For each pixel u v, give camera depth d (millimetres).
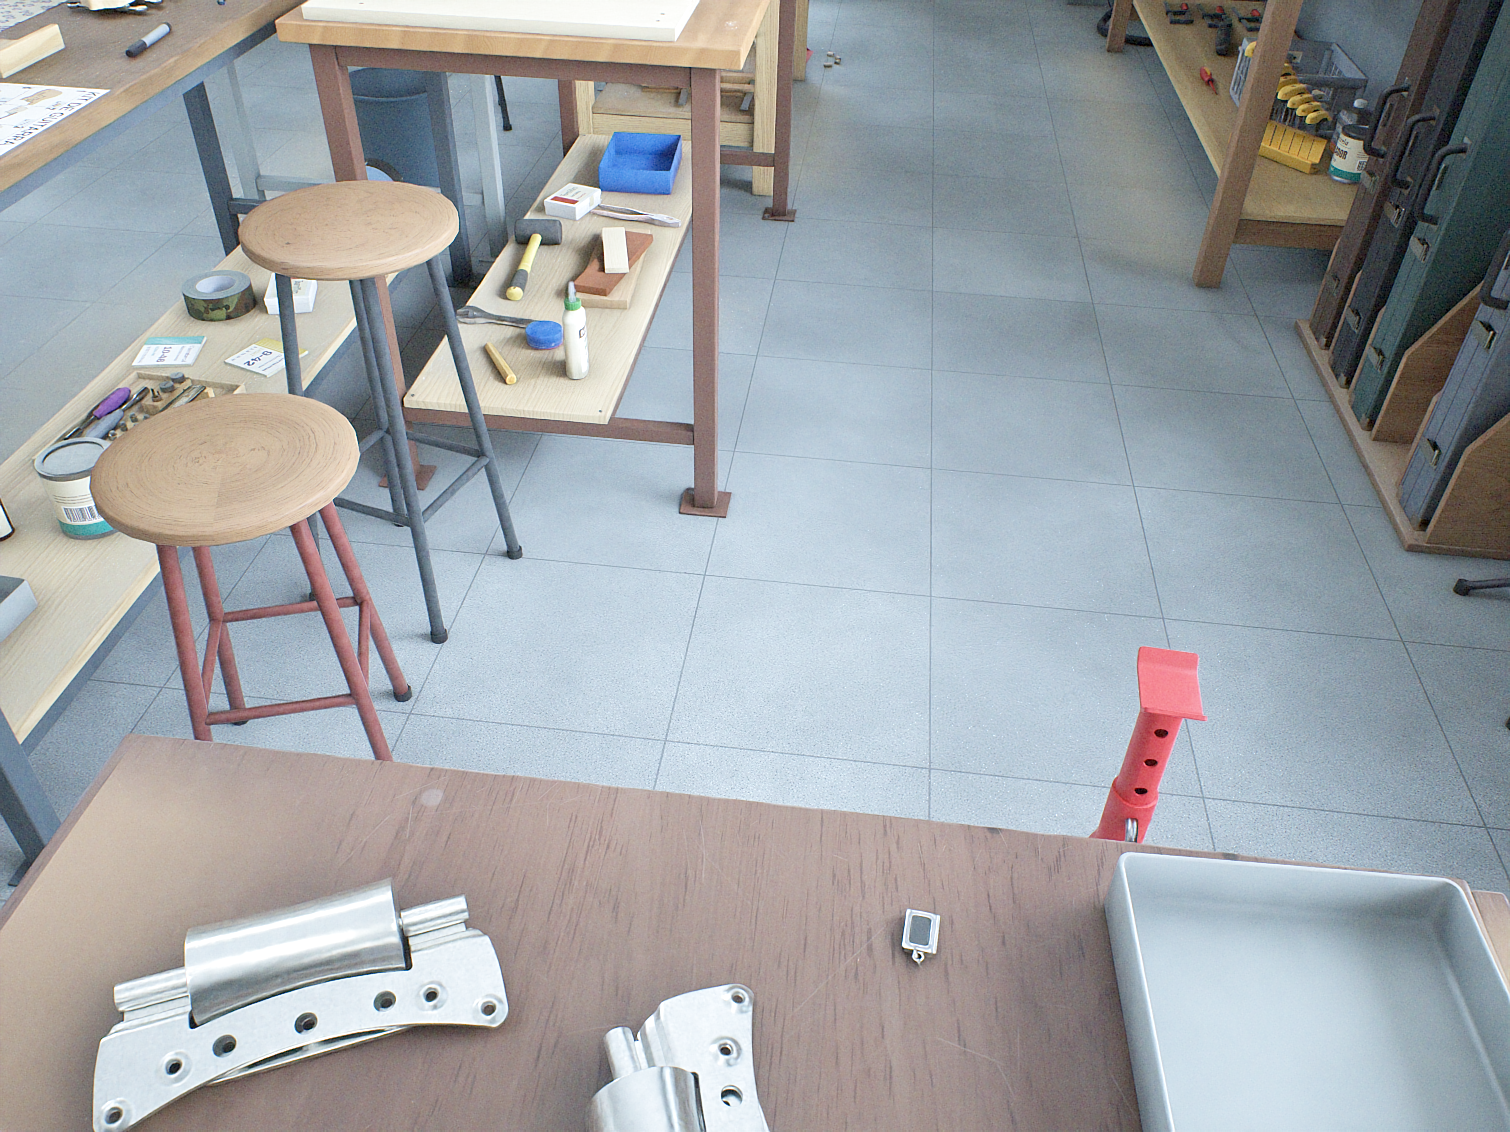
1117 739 1845
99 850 491
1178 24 4291
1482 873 1665
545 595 2076
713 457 2203
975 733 1848
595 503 2289
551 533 2213
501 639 1987
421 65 1824
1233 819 1729
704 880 487
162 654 1939
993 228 3343
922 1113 414
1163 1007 444
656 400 2587
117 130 1580
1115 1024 442
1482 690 1950
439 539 2191
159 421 1471
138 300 2885
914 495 2336
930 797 1747
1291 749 1838
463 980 440
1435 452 2175
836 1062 428
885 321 2896
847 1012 443
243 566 2117
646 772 1770
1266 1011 443
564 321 2209
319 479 1386
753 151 3408
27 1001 439
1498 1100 418
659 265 2676
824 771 1780
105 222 3229
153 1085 407
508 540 2125
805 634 2015
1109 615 2072
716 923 472
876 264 3143
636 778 1761
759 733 1837
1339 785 1784
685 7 1820
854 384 2660
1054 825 1712
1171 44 4091
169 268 3023
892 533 2239
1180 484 2387
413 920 456
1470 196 2200
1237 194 2928
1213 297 3041
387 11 1763
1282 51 2717
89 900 473
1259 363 2780
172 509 1333
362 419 2499
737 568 2147
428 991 436
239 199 2948
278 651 1951
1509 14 2075
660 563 2153
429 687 1896
